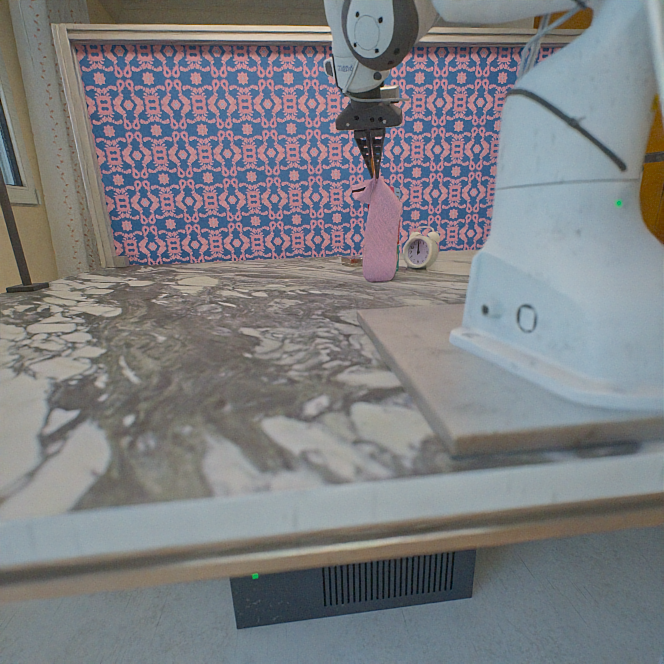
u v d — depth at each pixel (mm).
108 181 1295
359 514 208
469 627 624
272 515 202
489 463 215
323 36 1206
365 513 208
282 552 224
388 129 1341
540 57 1326
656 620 624
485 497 214
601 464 216
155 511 193
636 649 584
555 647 591
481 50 1300
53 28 1127
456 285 760
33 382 353
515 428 220
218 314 590
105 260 1332
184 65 1221
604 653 580
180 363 387
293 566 226
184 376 354
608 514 243
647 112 280
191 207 1346
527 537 240
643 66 265
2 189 827
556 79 280
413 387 284
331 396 303
